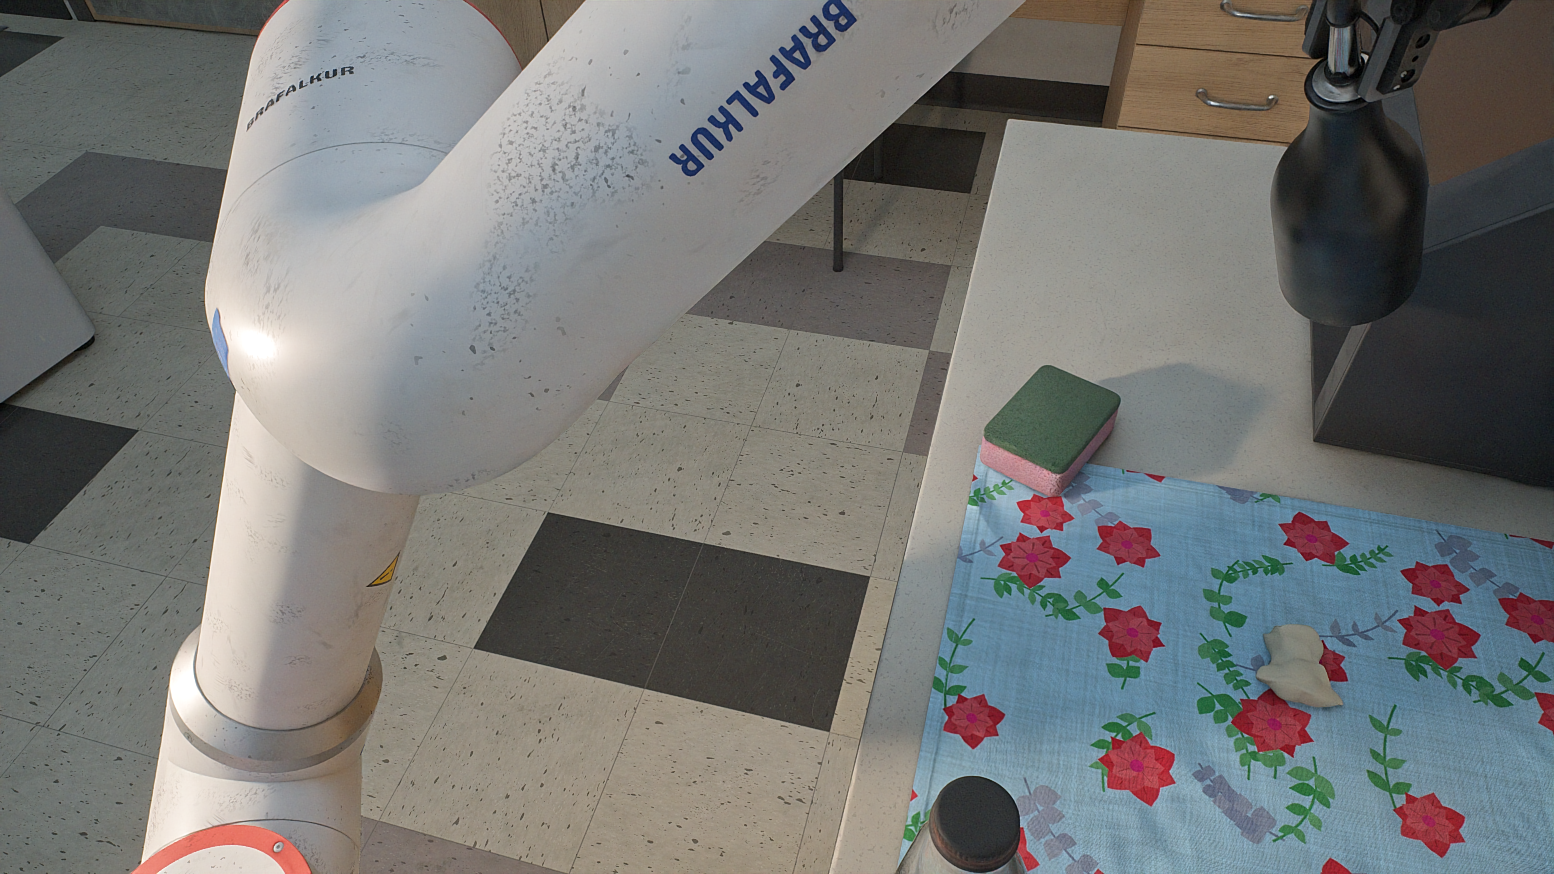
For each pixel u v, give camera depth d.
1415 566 0.679
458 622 1.767
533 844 1.495
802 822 1.501
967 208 2.559
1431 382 0.689
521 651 1.722
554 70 0.253
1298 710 0.612
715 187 0.251
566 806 1.532
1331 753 0.592
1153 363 0.827
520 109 0.257
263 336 0.295
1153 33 1.942
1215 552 0.693
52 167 2.873
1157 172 1.016
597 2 0.251
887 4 0.230
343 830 0.606
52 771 1.605
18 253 2.102
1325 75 0.472
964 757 0.600
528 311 0.265
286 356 0.290
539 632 1.746
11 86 3.224
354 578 0.514
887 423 2.055
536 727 1.624
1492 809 0.566
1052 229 0.957
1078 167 1.028
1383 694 0.617
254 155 0.337
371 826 1.523
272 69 0.377
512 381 0.277
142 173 2.831
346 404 0.285
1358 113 0.476
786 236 2.507
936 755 0.601
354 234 0.285
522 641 1.735
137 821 1.543
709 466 1.994
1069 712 0.617
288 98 0.351
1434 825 0.562
